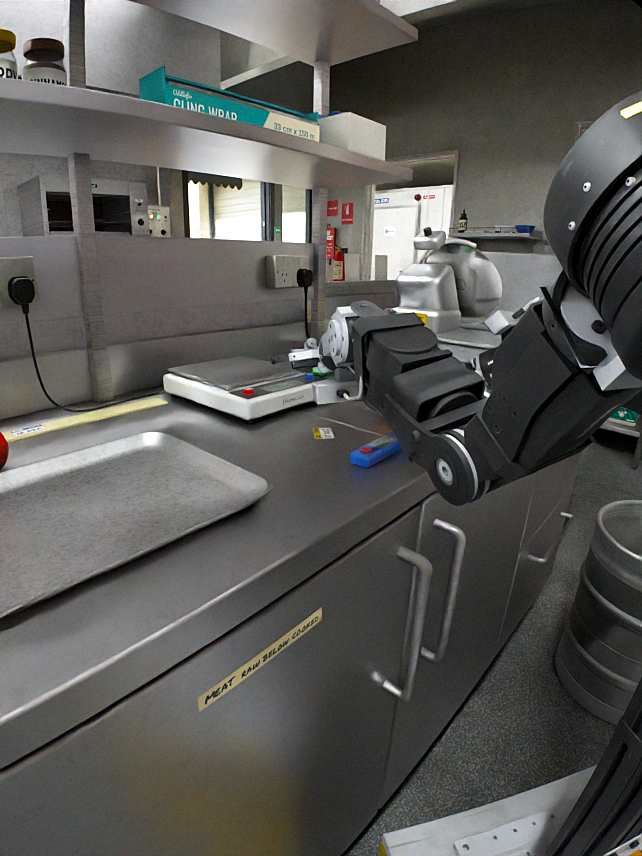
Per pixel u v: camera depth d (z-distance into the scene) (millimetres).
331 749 604
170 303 938
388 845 532
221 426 747
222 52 2757
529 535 1147
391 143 3949
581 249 188
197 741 392
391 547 576
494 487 352
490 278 1261
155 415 797
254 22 845
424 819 956
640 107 153
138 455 629
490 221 3562
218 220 6118
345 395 558
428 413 393
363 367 473
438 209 6742
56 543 428
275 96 3909
